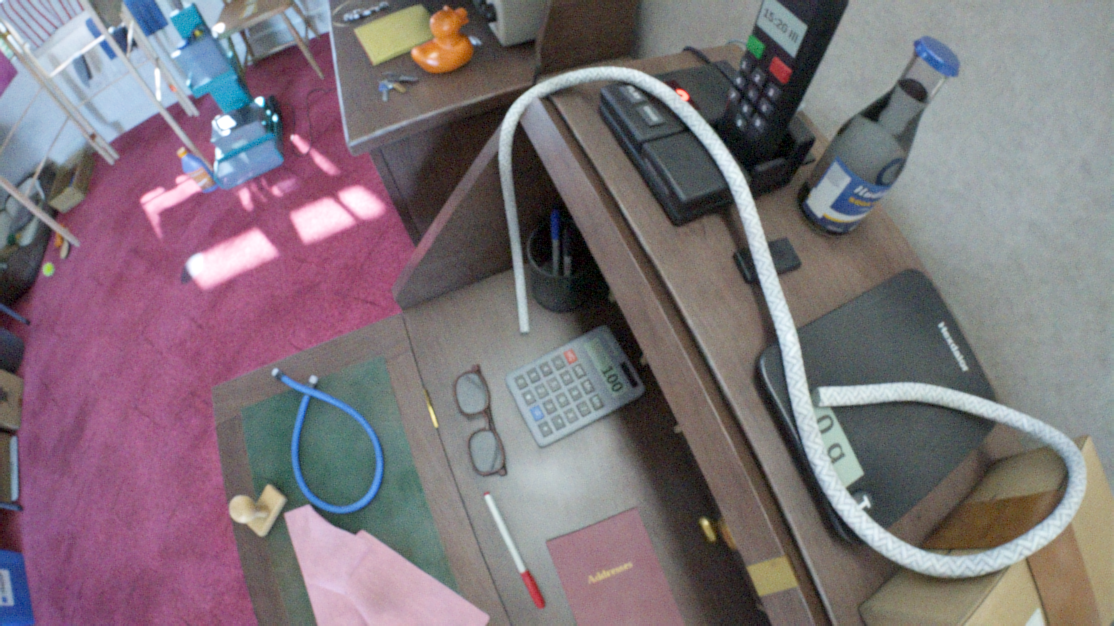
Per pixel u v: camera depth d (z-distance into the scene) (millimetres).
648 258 314
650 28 613
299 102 1890
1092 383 185
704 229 319
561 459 518
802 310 290
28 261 1448
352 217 1578
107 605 937
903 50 271
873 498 218
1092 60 128
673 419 536
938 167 286
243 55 2016
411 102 611
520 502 498
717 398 270
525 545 476
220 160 1644
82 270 1531
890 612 177
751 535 238
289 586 446
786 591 218
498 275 623
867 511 213
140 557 1035
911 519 225
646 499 496
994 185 240
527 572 455
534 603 447
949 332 261
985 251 266
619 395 532
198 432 1235
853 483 223
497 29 640
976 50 210
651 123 319
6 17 862
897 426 236
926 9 233
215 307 1432
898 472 223
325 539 467
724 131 315
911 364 252
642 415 539
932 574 162
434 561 467
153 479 1156
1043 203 203
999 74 201
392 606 434
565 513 492
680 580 454
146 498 1126
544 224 541
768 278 272
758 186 312
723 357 278
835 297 294
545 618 440
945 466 222
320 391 554
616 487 503
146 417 1249
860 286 298
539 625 436
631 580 445
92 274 1518
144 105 1897
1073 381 202
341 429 533
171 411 1262
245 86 1637
